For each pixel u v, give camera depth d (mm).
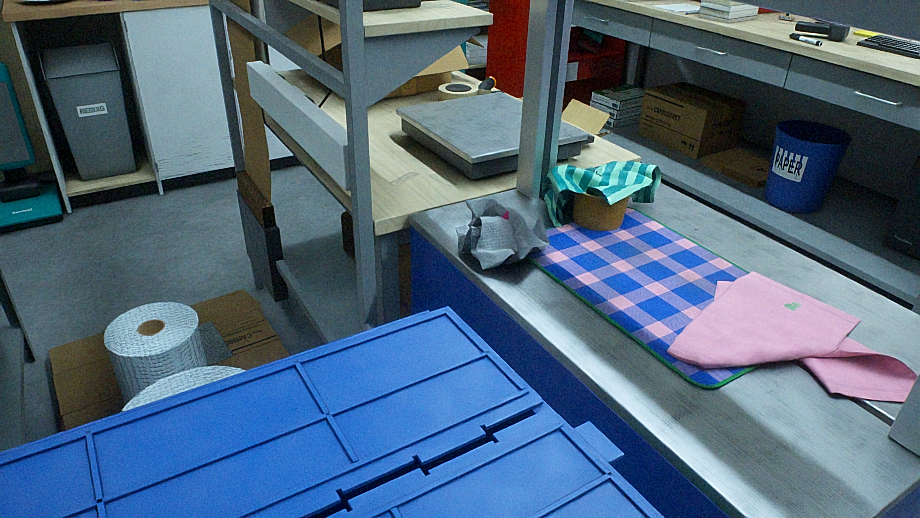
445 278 1163
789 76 2300
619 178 1210
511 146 1369
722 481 702
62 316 2235
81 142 2882
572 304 991
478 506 530
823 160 2475
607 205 1158
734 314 964
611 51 3928
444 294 1184
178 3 2723
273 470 557
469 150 1343
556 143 1271
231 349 2043
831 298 1020
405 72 1116
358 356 692
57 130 3182
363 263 1243
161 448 574
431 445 586
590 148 1561
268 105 1524
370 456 569
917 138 2663
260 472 554
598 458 577
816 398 819
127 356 1311
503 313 1008
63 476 543
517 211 1173
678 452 738
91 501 522
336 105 1803
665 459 755
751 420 784
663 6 2787
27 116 3107
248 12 1637
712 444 749
